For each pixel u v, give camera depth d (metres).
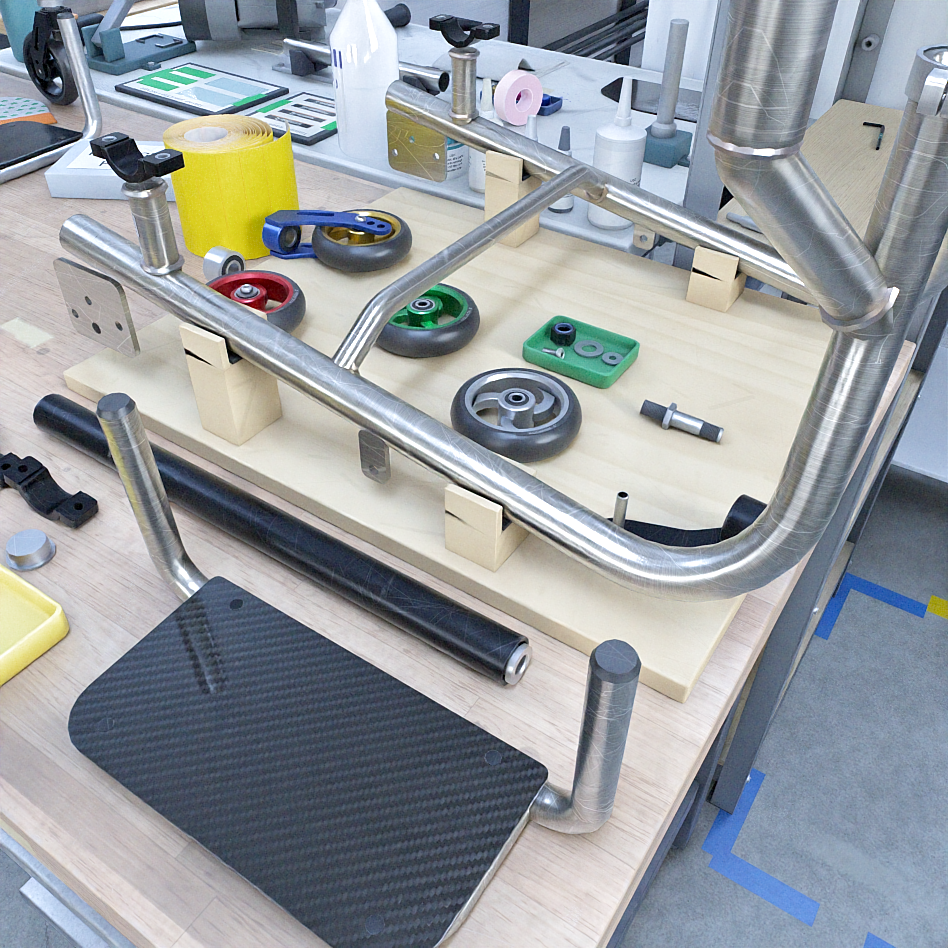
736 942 1.279
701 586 0.500
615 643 0.359
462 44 0.845
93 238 0.661
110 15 1.406
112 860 0.450
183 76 1.382
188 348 0.639
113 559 0.608
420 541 0.600
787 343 0.794
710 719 0.517
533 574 0.578
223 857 0.431
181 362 0.761
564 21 3.079
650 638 0.539
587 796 0.412
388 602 0.548
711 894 1.331
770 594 0.591
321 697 0.496
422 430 0.569
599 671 0.351
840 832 1.407
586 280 0.878
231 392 0.644
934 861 1.373
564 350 0.776
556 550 0.594
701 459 0.669
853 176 1.081
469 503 0.553
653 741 0.505
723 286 0.819
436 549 0.594
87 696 0.499
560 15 3.042
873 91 1.355
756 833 1.404
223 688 0.502
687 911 1.312
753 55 0.307
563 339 0.775
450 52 0.856
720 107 0.326
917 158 0.361
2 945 1.265
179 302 0.633
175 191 0.916
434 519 0.616
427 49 1.536
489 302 0.843
